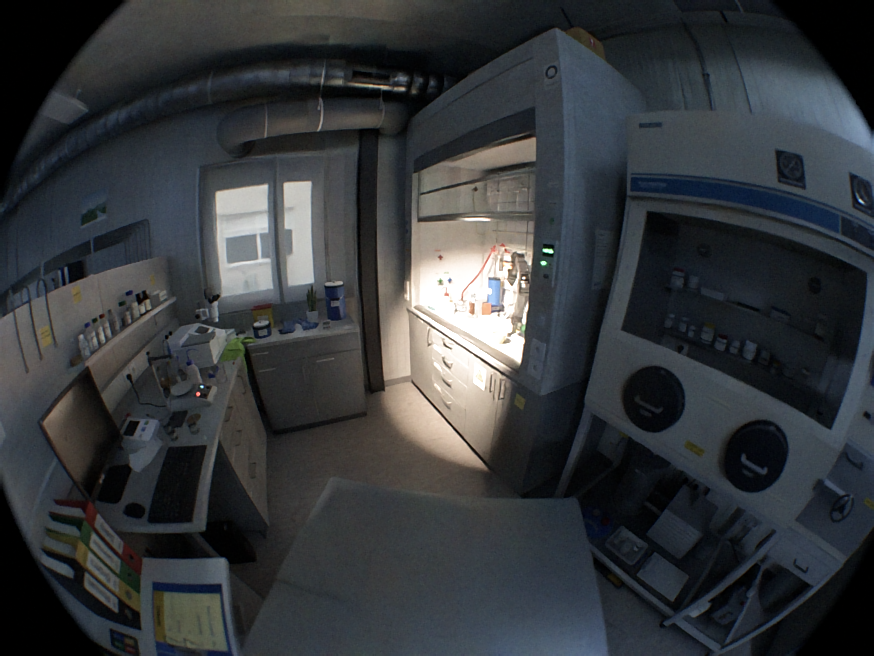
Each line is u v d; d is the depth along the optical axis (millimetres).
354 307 2667
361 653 377
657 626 680
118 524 350
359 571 607
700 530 889
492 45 1526
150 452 684
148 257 1514
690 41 596
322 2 806
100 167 848
